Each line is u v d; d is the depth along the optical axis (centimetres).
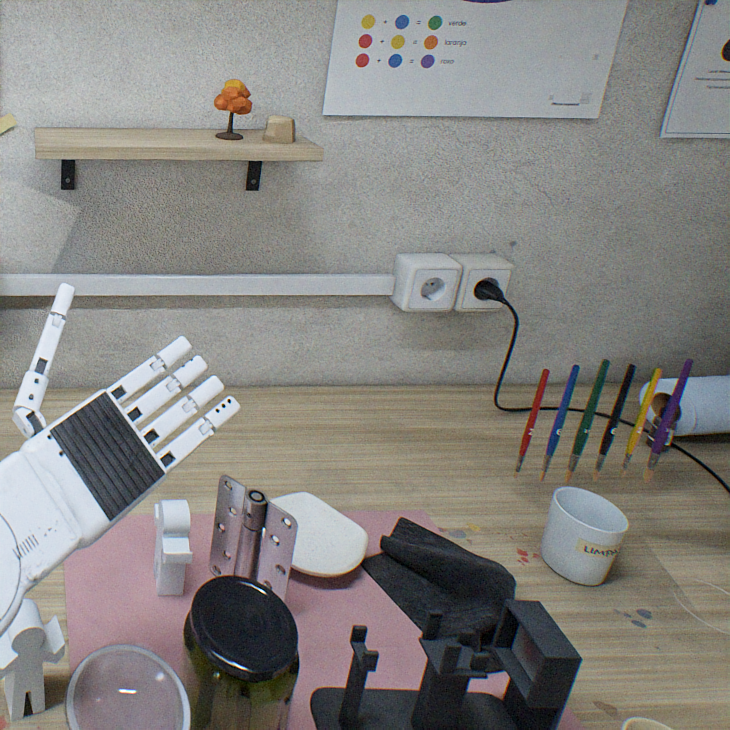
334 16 91.5
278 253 102.7
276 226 101.2
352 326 107.5
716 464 93.7
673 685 63.9
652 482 90.1
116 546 78.1
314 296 105.4
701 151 100.4
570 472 84.4
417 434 98.7
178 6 90.2
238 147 85.1
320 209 100.7
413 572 74.9
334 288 103.3
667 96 97.3
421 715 57.8
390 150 98.1
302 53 93.0
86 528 43.7
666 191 102.2
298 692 62.5
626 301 108.2
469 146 98.5
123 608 70.4
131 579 73.8
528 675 56.4
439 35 92.6
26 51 91.2
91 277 101.0
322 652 66.2
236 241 101.8
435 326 108.2
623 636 68.6
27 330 105.1
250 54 92.7
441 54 93.5
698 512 85.1
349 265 103.9
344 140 97.3
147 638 67.2
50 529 38.7
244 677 50.1
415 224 102.2
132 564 75.7
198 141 87.8
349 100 94.8
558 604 72.0
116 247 101.2
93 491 45.1
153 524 81.3
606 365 79.3
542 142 98.8
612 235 104.3
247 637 52.5
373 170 99.0
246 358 108.5
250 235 101.5
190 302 104.8
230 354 108.2
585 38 93.6
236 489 69.3
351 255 103.4
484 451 95.4
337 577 74.6
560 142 98.9
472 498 86.6
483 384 111.3
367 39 92.3
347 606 71.2
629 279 106.9
